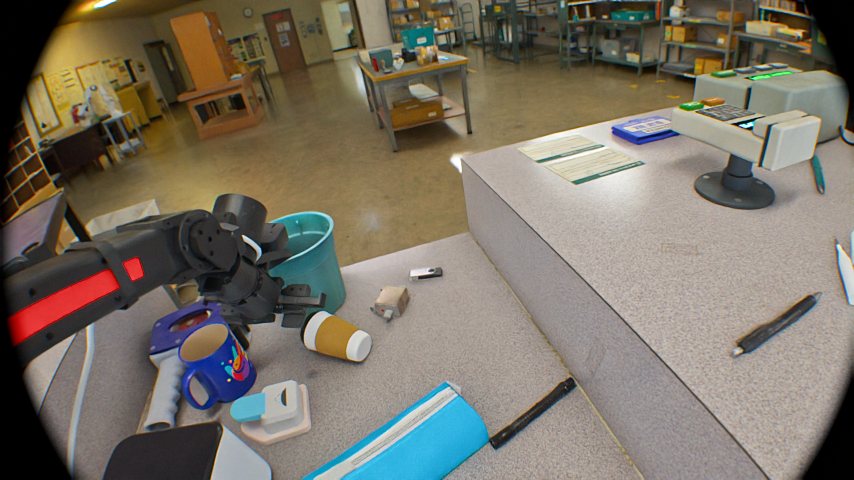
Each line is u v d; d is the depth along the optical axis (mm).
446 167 3553
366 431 490
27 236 987
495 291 679
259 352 640
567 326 485
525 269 577
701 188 515
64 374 416
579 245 462
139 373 577
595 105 4476
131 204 4225
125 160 6380
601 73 5854
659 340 327
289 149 4880
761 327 308
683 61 5089
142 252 283
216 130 6347
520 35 9108
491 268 736
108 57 8567
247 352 644
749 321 323
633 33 5923
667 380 309
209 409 550
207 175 4580
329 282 661
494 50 8534
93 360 481
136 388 557
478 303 660
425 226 2706
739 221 449
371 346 615
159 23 11560
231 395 551
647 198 527
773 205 464
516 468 421
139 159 6180
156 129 8549
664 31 5304
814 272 353
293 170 4161
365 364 586
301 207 3307
